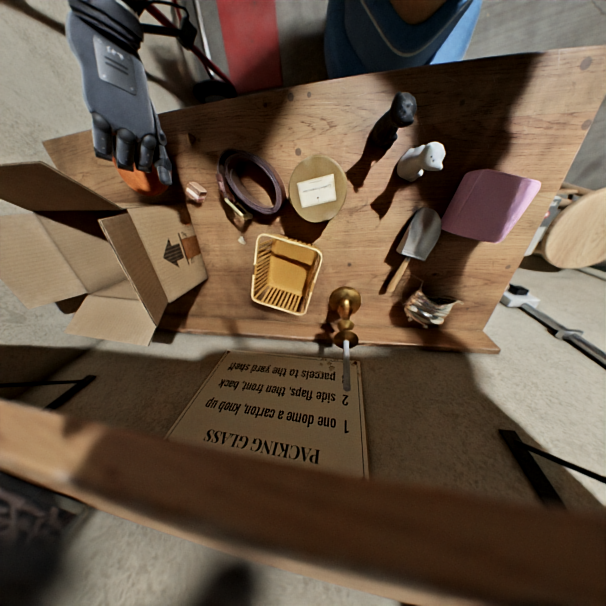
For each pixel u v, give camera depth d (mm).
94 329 403
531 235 353
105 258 475
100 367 486
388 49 533
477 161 312
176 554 214
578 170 859
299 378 413
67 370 483
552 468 254
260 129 340
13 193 287
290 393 383
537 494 234
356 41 633
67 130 484
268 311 569
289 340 522
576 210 616
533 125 277
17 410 95
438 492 60
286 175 373
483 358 429
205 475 68
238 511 59
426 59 637
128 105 218
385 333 497
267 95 314
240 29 808
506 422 310
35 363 448
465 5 454
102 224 244
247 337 545
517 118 276
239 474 68
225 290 554
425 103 287
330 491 62
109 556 214
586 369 382
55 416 91
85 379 445
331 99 303
